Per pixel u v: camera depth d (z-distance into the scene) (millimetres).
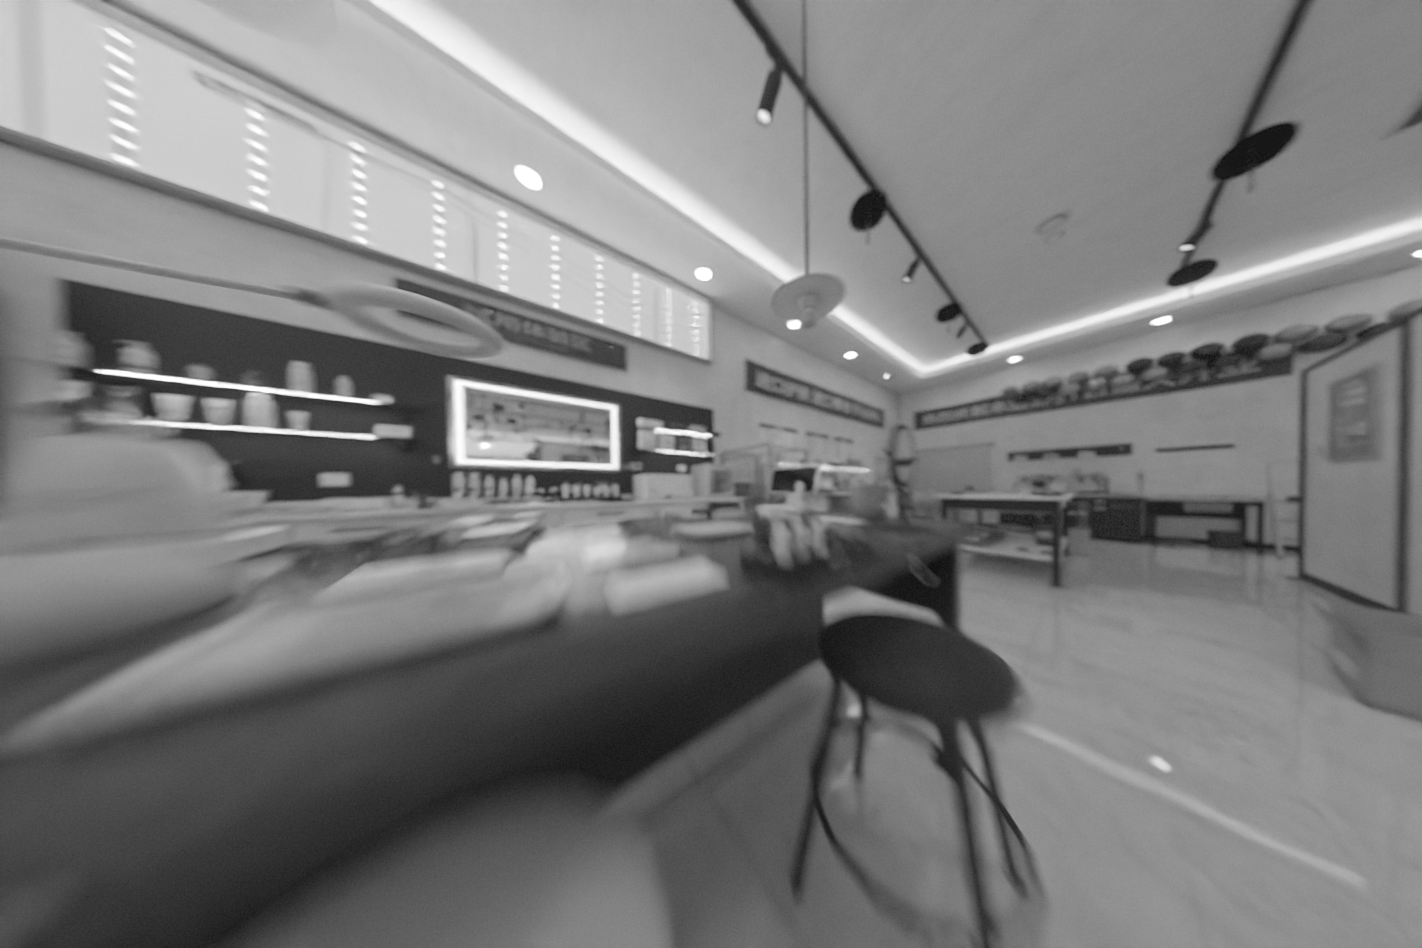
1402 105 1567
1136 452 3696
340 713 120
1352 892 497
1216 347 3131
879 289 2995
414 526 520
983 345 3774
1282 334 2872
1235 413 3183
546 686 142
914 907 484
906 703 375
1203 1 1223
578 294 2191
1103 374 3757
